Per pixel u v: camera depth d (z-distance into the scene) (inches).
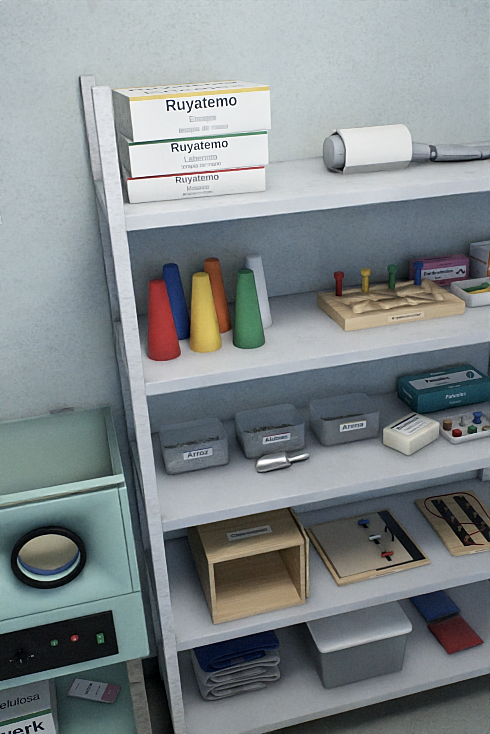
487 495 88.03
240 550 69.08
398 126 62.05
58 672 66.10
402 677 81.78
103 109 48.87
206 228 70.29
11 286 67.84
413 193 57.04
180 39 63.02
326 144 62.41
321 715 78.74
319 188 57.23
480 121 72.96
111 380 74.14
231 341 64.57
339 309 67.06
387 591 74.23
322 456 71.57
